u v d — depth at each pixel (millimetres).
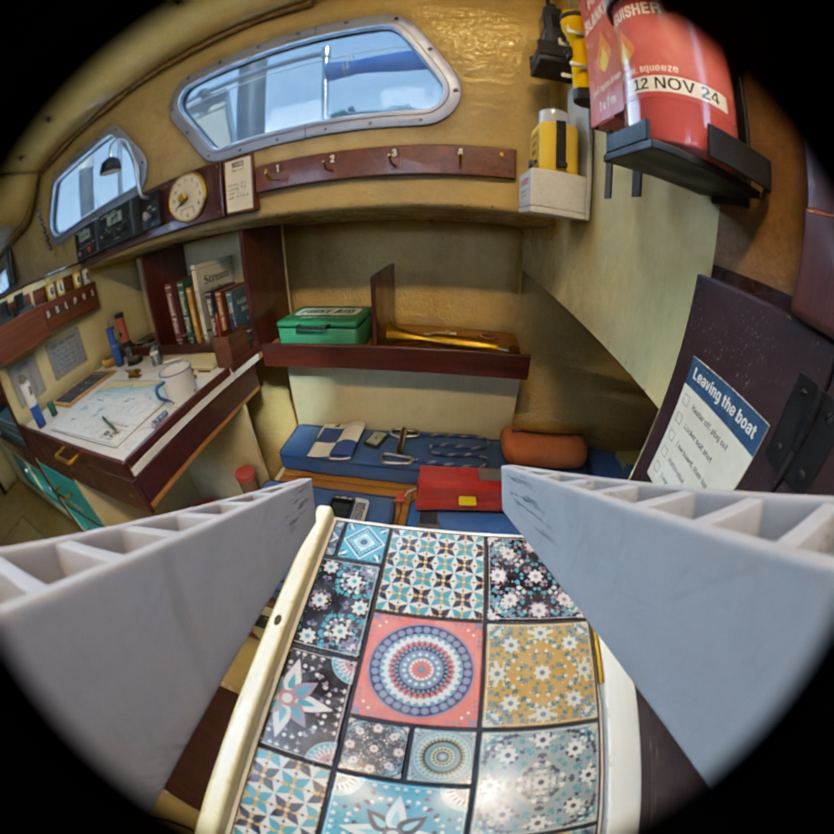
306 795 114
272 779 121
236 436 907
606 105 192
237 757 124
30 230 592
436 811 109
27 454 880
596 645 215
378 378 1016
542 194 391
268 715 169
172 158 530
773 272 102
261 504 61
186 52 310
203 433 677
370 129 505
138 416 603
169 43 257
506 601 267
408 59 604
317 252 1093
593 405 1056
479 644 233
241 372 817
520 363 823
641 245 267
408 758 150
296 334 903
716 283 149
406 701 192
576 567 50
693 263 187
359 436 1040
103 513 647
